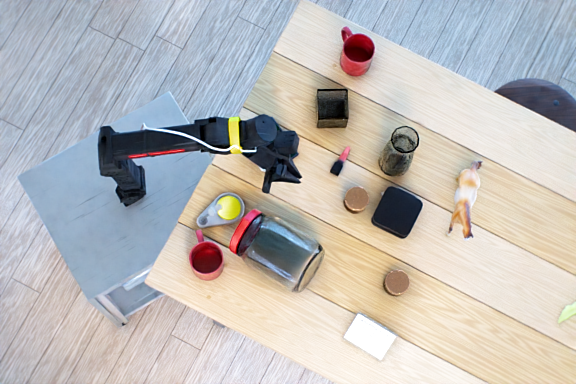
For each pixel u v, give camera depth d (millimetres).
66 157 2756
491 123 2731
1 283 3336
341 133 2712
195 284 2611
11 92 3481
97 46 3527
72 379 3275
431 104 2737
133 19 3553
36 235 3374
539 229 2671
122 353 3298
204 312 2596
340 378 2569
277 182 2677
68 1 3560
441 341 2598
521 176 2702
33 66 3504
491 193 2688
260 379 3293
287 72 2745
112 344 3303
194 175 2756
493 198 2685
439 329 2605
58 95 3483
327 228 2654
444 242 2655
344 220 2660
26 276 3343
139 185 2583
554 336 2609
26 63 3505
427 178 2692
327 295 2615
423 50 3560
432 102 2739
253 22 3564
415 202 2623
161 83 3504
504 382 2580
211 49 3537
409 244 2651
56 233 2709
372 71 2753
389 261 2640
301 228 2652
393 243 2650
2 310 3316
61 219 2718
